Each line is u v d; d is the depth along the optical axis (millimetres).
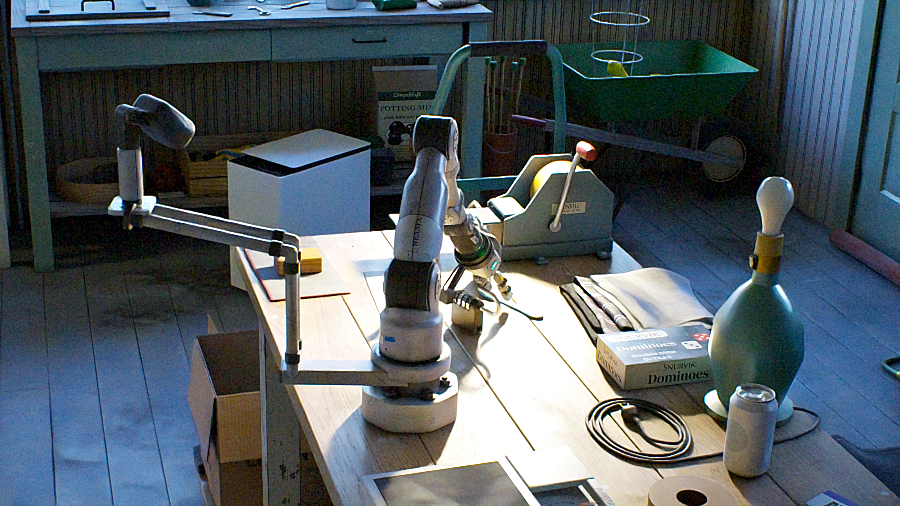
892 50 4823
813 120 5355
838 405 3923
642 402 2091
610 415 2064
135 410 3757
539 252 2638
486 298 2459
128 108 1855
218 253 4859
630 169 5848
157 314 4355
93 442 3586
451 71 2853
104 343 4143
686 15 5658
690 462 1936
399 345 1966
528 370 2194
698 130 5370
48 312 4341
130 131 1867
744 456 1882
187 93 5163
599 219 2656
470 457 1930
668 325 2330
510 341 2293
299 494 2809
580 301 2416
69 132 5086
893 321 4495
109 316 4328
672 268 4869
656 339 2211
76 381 3905
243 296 4511
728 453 1900
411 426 1984
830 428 3792
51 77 4992
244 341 3183
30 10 4445
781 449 1980
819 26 5259
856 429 3791
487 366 2202
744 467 1888
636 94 5090
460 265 2314
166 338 4192
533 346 2278
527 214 2606
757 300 1985
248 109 5257
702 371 2167
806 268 4912
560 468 1816
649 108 5165
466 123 4903
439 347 1992
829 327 4433
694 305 2396
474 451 1946
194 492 3375
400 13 4674
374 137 5153
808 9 5325
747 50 5803
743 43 5785
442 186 1994
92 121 5096
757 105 5768
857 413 3880
